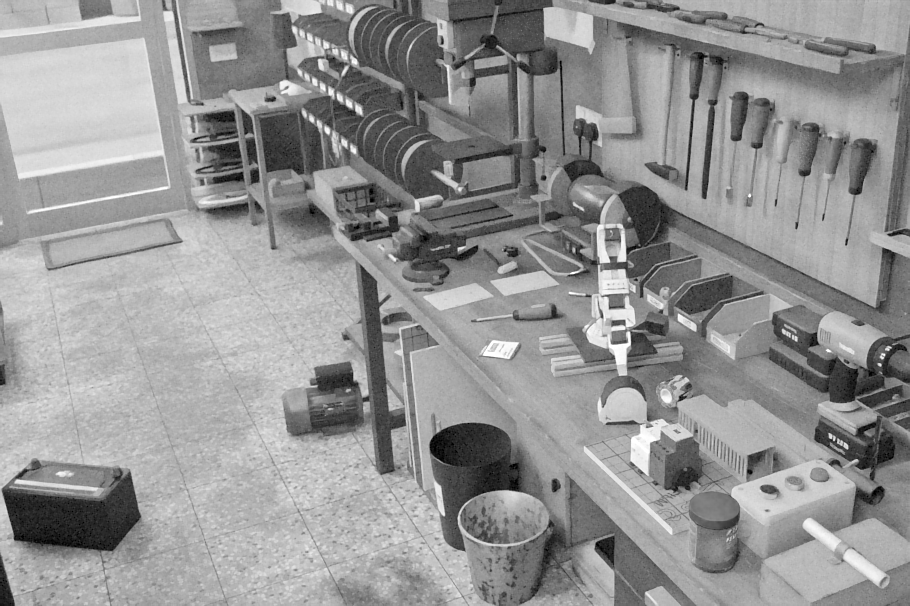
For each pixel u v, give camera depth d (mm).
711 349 2227
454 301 2533
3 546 3171
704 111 2387
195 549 3099
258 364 4180
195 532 3176
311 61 4900
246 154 5555
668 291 2434
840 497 1606
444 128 3981
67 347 4437
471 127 3669
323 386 3591
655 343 2268
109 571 3029
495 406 3252
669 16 2296
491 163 3639
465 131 3709
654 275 2459
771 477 1645
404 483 3347
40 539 3175
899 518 1661
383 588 2885
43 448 3686
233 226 5725
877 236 1874
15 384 4152
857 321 1765
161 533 3182
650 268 2606
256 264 5183
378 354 3231
